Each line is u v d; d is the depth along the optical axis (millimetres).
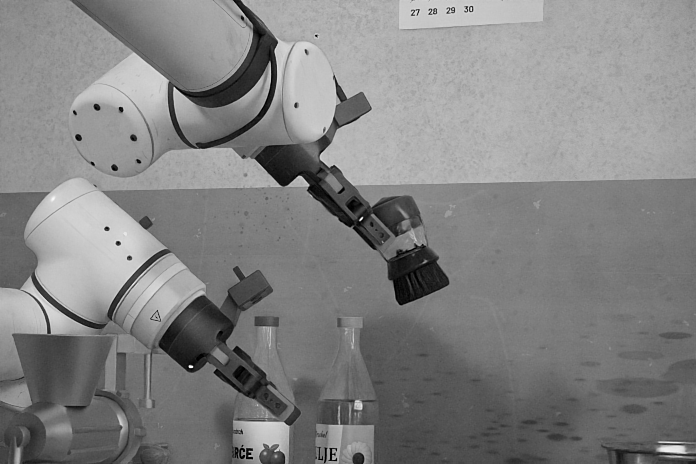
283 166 1702
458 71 2214
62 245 1709
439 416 2186
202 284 1726
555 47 2167
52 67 2451
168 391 2337
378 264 2235
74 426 1451
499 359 2161
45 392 1458
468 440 2168
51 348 1447
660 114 2109
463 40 2215
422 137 2226
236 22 1427
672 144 2100
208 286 2327
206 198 2339
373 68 2260
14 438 1409
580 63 2153
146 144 1554
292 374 2268
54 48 2452
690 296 2076
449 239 2200
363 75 2265
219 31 1406
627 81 2128
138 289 1692
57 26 2453
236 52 1433
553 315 2139
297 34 2307
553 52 2168
